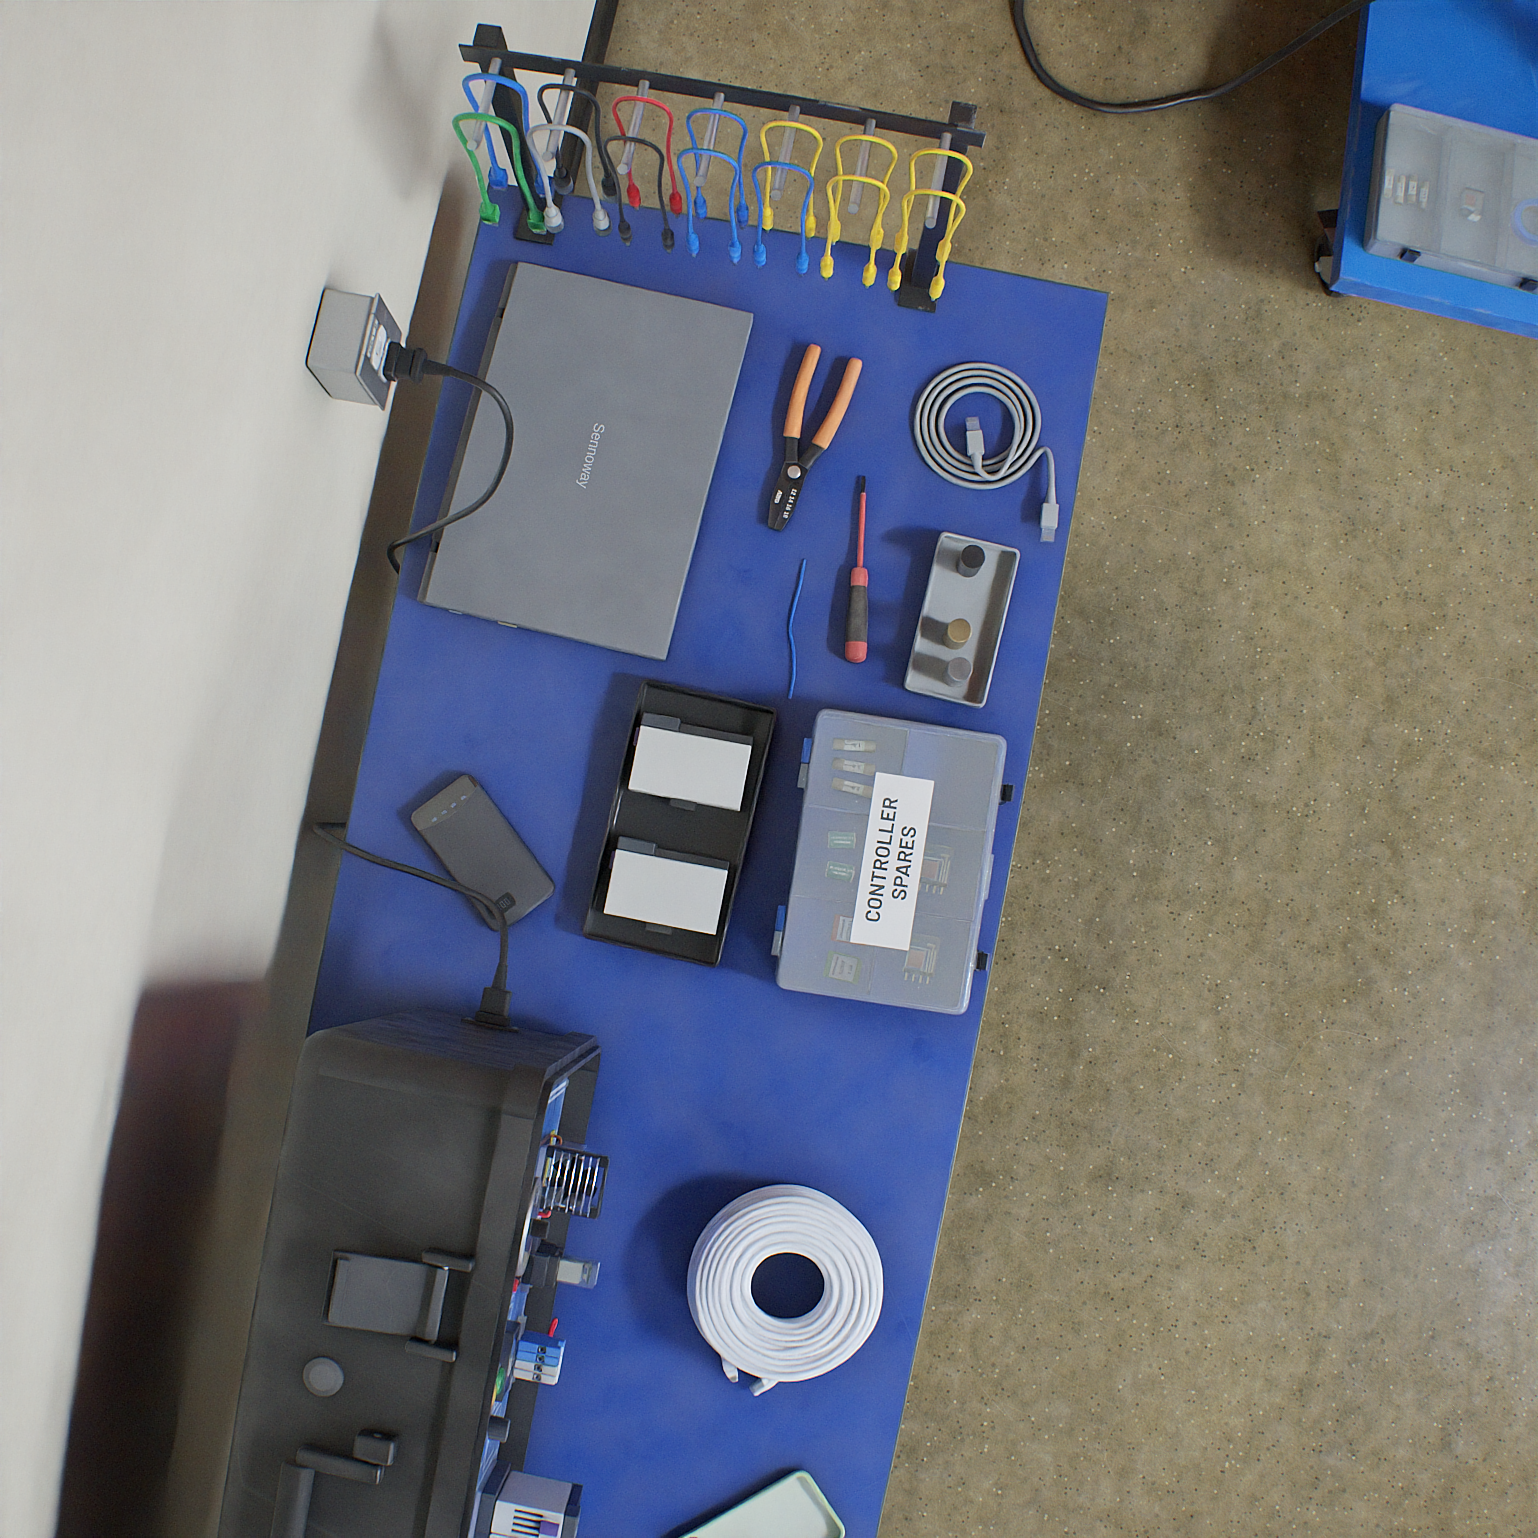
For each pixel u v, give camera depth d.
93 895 1.321
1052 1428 2.548
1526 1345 2.555
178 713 1.444
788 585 1.885
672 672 1.879
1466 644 2.638
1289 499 2.655
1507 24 2.521
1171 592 2.644
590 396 1.880
